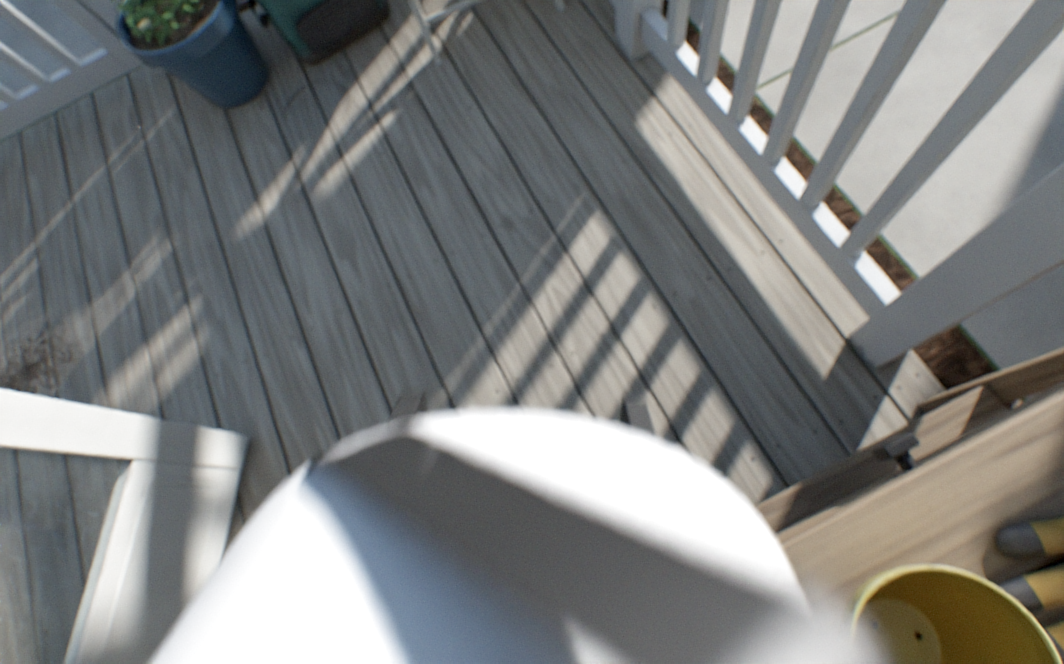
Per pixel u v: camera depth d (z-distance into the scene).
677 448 1.203
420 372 1.367
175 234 1.649
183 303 1.561
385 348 1.405
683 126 1.465
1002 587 0.338
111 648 1.006
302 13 1.619
